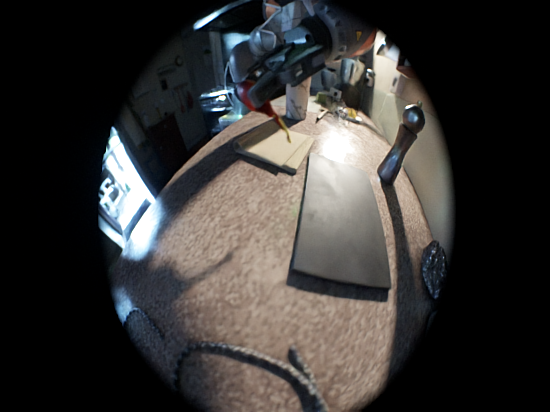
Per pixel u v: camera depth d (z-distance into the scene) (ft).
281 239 0.464
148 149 4.016
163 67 2.837
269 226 0.493
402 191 0.653
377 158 0.874
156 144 3.908
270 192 0.591
